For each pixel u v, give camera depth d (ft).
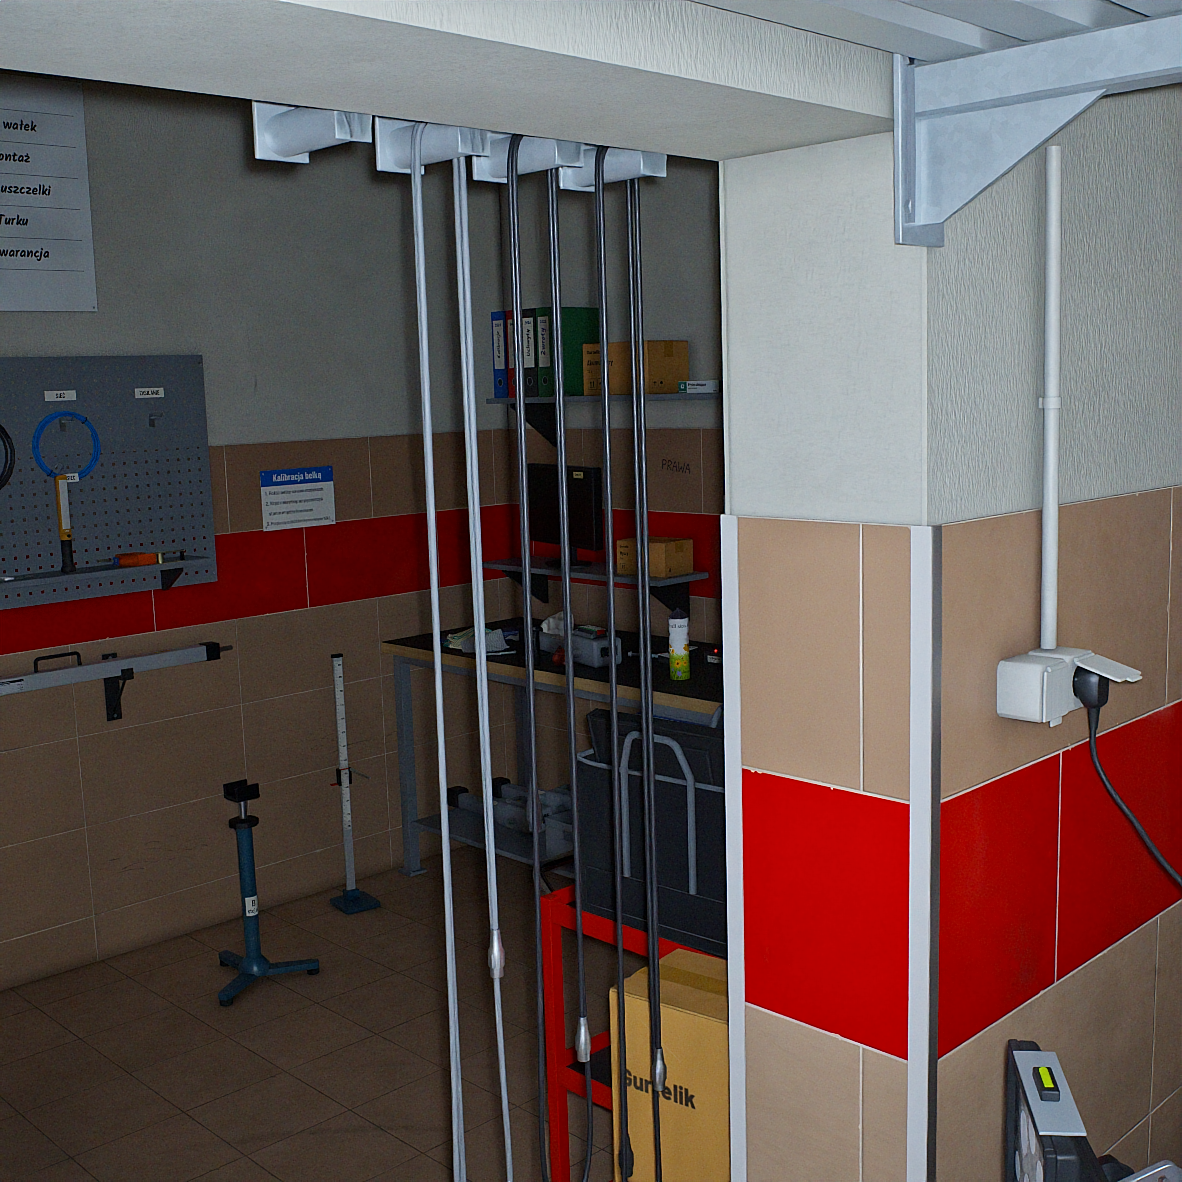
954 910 5.090
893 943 5.084
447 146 4.574
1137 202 5.697
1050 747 5.507
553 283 5.116
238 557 15.860
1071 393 5.422
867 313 4.852
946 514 4.855
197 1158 11.034
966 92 4.287
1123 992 6.195
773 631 5.308
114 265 14.560
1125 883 6.108
